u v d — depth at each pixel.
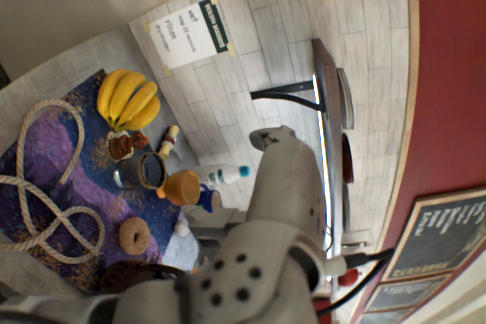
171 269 0.336
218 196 0.744
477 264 1.143
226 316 0.072
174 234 0.643
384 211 0.862
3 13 0.496
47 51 0.607
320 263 0.104
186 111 0.698
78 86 0.383
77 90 0.381
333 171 0.502
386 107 0.569
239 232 0.112
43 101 0.303
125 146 0.449
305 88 0.581
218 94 0.641
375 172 0.732
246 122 0.691
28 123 0.277
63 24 0.538
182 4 0.479
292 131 0.196
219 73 0.596
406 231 0.892
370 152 0.681
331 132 0.434
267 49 0.532
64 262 0.315
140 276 0.335
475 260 1.103
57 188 0.329
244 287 0.078
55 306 0.083
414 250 0.996
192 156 0.800
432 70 0.460
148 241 0.499
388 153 0.669
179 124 0.736
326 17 0.451
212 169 0.749
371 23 0.434
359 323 2.346
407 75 0.493
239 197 0.940
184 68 0.600
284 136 0.190
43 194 0.285
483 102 0.461
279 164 0.144
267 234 0.103
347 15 0.437
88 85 0.408
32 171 0.286
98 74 0.433
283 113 0.649
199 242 0.172
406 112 0.554
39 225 0.286
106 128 0.452
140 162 0.437
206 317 0.075
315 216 0.134
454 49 0.404
